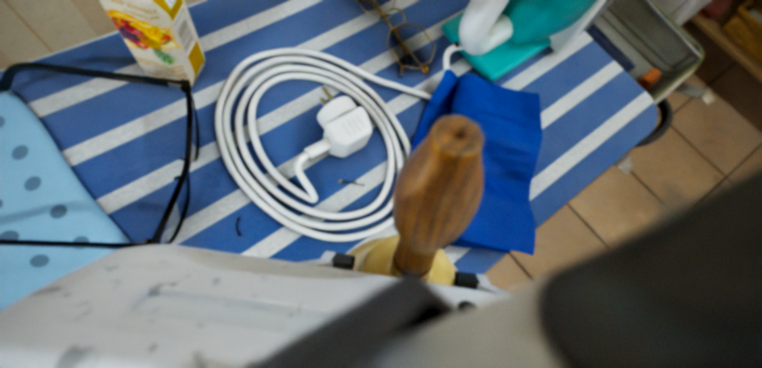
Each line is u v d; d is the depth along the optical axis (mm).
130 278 121
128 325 97
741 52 1578
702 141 1655
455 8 475
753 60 1574
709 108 1721
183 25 326
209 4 415
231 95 379
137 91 370
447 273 190
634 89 482
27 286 305
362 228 365
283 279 135
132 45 331
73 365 85
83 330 93
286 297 122
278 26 421
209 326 101
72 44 422
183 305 115
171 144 360
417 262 154
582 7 406
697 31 1862
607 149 446
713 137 1672
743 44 1573
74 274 120
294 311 118
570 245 1394
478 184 108
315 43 423
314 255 349
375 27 444
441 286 148
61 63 366
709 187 1583
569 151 436
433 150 99
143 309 110
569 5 396
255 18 419
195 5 411
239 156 367
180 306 114
